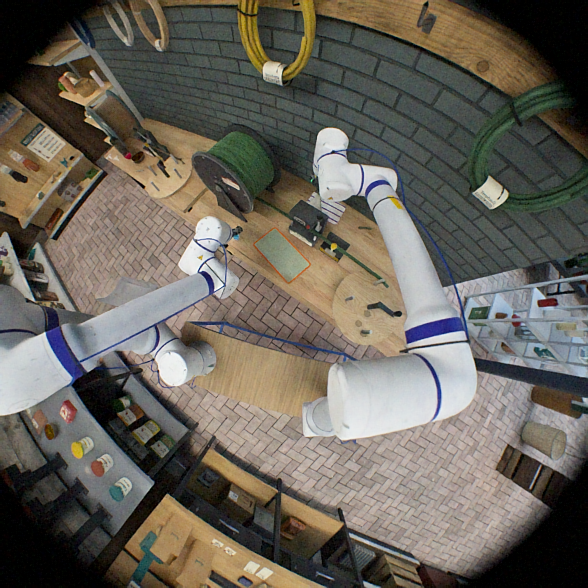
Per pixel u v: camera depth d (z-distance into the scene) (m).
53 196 1.762
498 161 0.354
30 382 0.156
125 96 1.102
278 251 1.006
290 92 0.585
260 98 0.679
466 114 0.324
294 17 0.326
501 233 0.506
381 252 1.007
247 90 0.663
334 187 0.453
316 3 0.269
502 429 1.414
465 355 0.209
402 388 0.196
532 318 0.880
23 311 0.204
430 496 1.303
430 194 0.629
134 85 0.947
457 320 0.237
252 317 1.738
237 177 0.669
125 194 2.063
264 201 0.977
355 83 0.434
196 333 0.958
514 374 0.995
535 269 1.815
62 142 1.502
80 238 1.951
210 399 1.588
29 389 0.154
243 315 1.741
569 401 1.060
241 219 1.042
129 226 1.953
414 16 0.214
